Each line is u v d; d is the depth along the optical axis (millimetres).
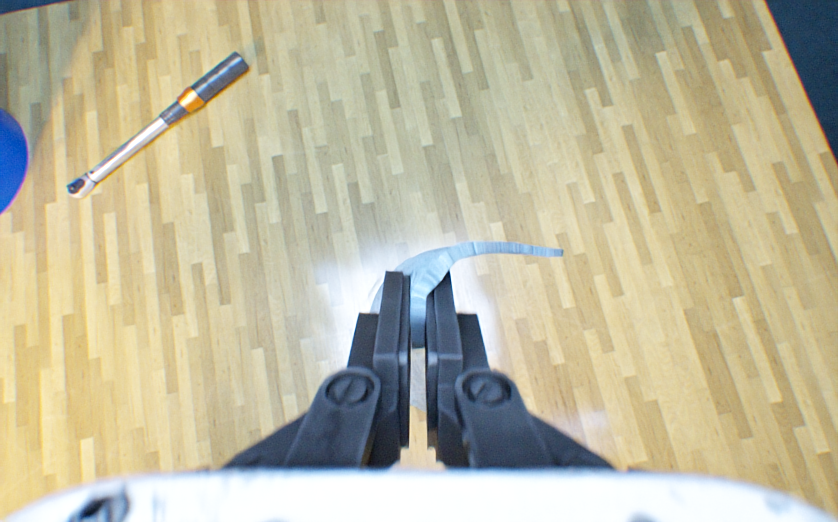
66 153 598
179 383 531
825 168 557
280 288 550
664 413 505
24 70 626
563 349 524
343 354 531
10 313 556
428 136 584
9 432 527
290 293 549
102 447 520
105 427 524
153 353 540
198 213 574
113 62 624
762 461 492
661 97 584
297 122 595
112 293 557
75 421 527
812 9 1455
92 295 557
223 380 530
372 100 598
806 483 486
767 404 503
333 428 72
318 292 548
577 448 74
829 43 1428
